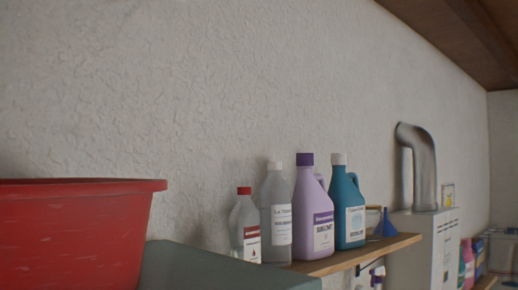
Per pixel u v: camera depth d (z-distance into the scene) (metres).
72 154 0.768
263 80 1.139
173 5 0.943
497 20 1.600
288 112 1.203
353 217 1.150
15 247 0.366
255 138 1.109
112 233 0.451
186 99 0.962
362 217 1.179
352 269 1.407
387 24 1.670
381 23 1.632
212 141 1.010
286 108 1.198
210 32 1.017
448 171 2.082
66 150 0.760
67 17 0.763
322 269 0.941
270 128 1.149
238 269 0.625
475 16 1.412
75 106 0.776
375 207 1.250
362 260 1.060
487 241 2.675
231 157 1.049
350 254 1.082
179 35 0.953
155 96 0.905
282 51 1.198
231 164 1.048
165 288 0.520
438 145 1.989
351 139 1.424
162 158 0.912
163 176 0.911
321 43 1.332
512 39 1.774
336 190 1.152
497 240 2.295
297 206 1.044
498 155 2.659
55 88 0.747
